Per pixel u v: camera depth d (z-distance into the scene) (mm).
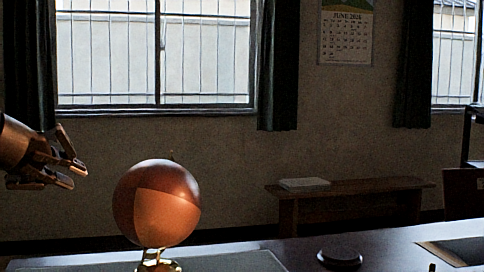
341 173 3331
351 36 3182
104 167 2874
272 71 2892
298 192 2901
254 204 3184
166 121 2936
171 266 948
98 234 2926
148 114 2879
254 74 3164
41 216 2813
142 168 903
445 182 1772
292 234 2918
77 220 2877
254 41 3129
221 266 1023
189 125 2979
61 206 2837
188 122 2975
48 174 678
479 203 1788
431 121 3479
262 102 3012
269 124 2950
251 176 3147
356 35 3192
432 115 3473
